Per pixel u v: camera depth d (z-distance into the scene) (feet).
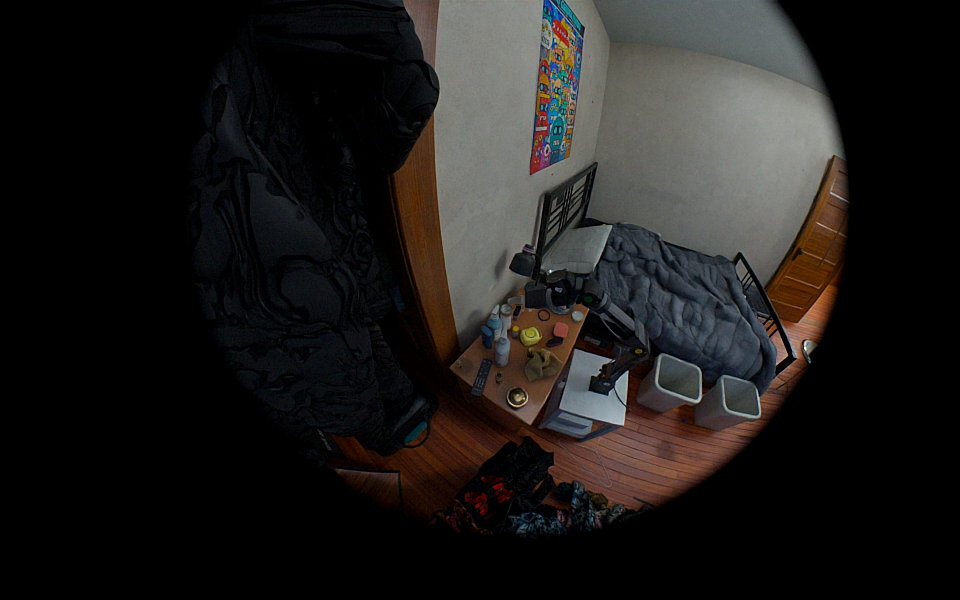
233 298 0.245
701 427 2.253
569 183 4.603
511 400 1.936
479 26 1.504
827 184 2.562
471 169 2.083
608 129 6.824
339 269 0.452
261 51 0.320
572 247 5.287
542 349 2.630
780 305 4.164
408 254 1.615
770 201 4.224
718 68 4.093
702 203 5.720
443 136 1.651
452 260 2.235
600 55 4.961
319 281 0.402
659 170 6.289
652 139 6.101
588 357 2.754
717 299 3.451
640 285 4.215
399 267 1.810
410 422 2.309
